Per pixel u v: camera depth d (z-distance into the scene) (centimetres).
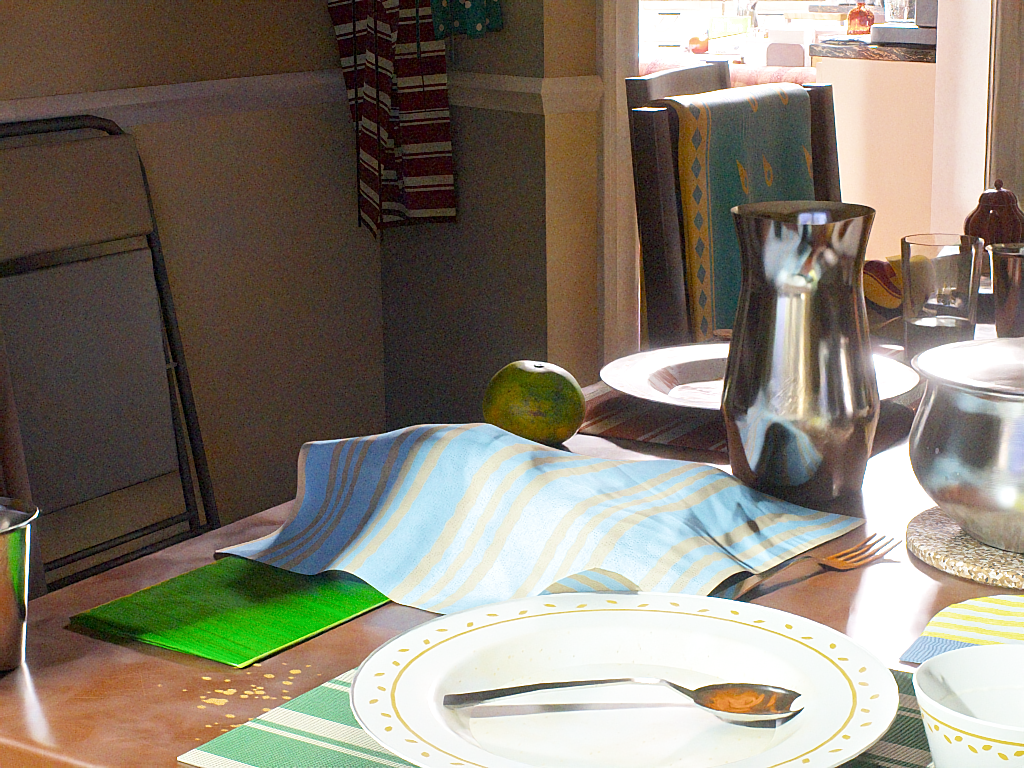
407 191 357.5
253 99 345.1
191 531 318.1
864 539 124.6
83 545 322.7
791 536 123.1
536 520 115.7
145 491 334.2
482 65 344.5
